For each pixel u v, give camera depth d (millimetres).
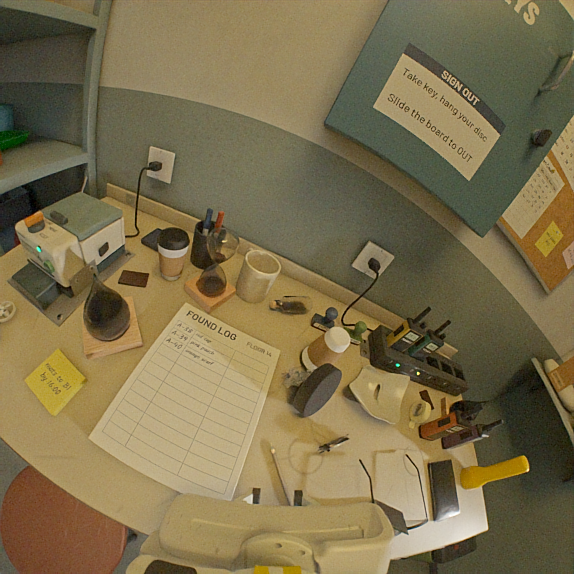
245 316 454
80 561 149
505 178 242
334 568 77
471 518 246
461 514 254
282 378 387
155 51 277
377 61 201
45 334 236
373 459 322
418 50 170
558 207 269
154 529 149
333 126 286
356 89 239
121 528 246
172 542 84
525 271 412
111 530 232
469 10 100
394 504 261
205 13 222
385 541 85
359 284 591
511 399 751
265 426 311
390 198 427
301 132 381
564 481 282
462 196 294
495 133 205
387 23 156
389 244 497
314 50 263
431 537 214
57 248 231
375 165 391
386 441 358
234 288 465
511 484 499
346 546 85
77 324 279
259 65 298
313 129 372
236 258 574
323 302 591
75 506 226
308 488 256
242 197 501
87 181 489
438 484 297
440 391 526
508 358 640
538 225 318
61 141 431
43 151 349
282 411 341
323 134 375
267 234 554
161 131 412
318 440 322
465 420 317
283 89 326
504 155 220
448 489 288
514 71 129
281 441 302
